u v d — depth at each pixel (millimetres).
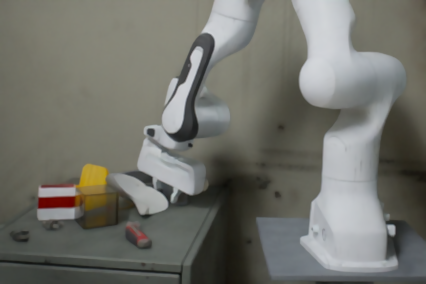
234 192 1993
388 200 1958
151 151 1765
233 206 1995
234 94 1980
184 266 1357
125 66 2001
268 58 1967
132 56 1998
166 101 1708
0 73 2032
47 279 1378
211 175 1996
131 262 1365
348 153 1333
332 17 1372
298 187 1977
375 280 1229
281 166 1978
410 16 1930
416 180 1950
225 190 1926
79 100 2017
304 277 1219
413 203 1953
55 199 1599
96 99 2013
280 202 1983
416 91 1938
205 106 1615
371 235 1272
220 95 1983
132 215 1659
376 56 1380
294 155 1974
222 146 1989
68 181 1955
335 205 1324
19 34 2022
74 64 2013
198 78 1559
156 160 1759
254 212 1991
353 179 1334
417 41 1932
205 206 1760
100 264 1370
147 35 1992
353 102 1322
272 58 1966
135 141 2009
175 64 1989
